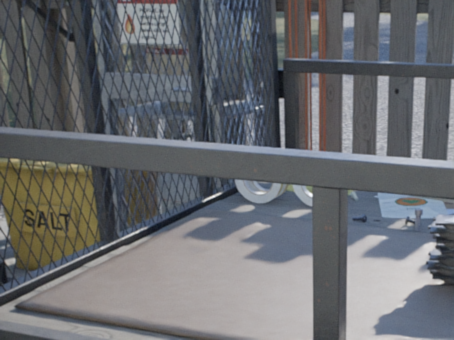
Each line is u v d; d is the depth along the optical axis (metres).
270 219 1.752
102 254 1.539
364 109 2.733
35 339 1.146
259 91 2.850
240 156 0.923
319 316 0.963
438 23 2.551
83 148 0.998
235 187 2.031
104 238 1.549
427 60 2.602
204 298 1.302
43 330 1.162
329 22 2.676
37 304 1.272
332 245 0.925
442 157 2.691
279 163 0.908
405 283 1.377
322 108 2.786
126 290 1.335
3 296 1.302
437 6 2.535
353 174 0.881
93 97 1.482
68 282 1.371
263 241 1.601
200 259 1.495
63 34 2.966
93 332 1.188
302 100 2.803
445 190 0.849
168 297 1.305
